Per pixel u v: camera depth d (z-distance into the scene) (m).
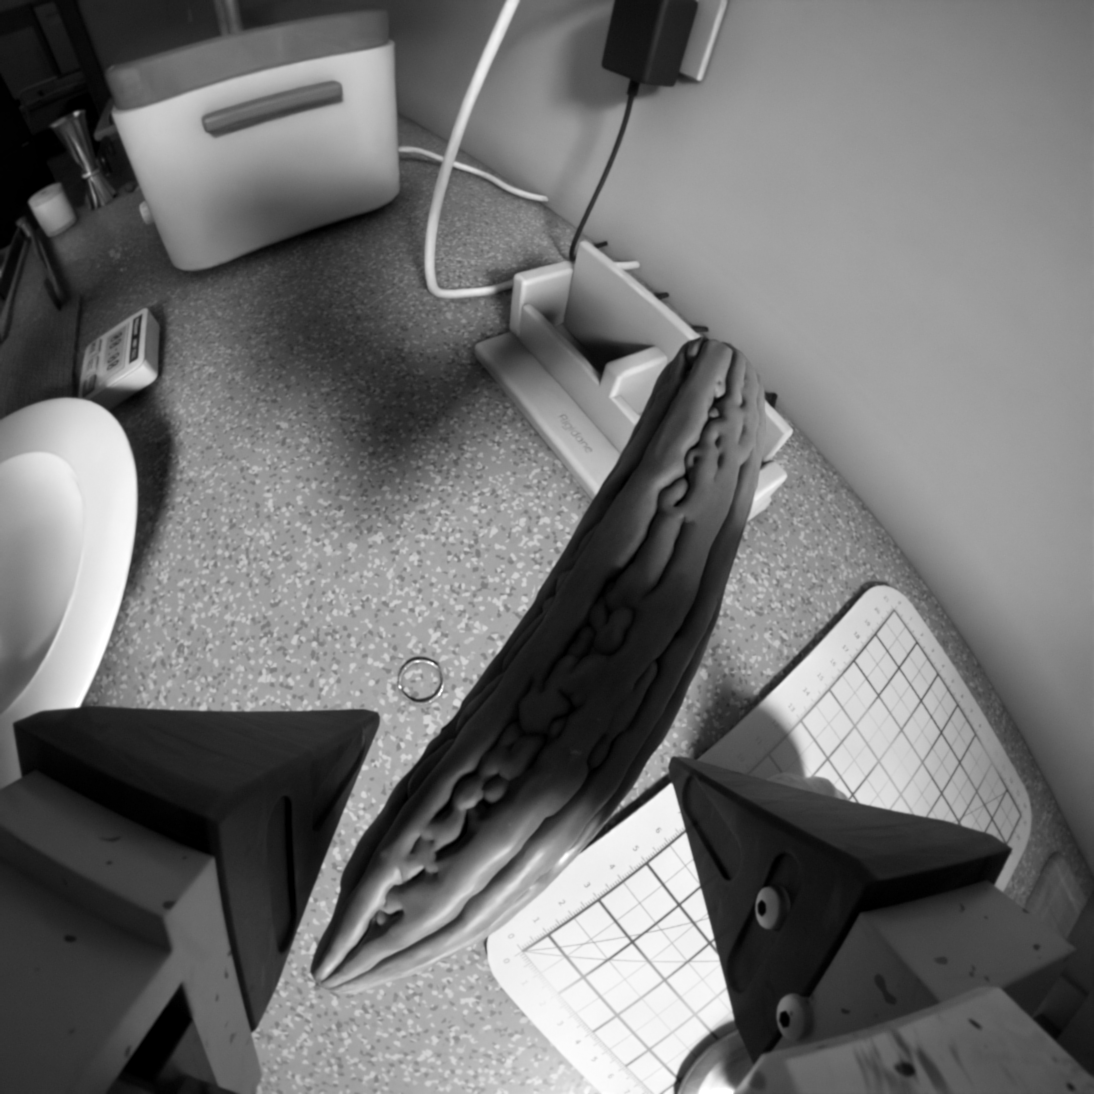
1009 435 0.179
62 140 0.265
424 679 0.201
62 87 2.080
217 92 0.187
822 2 0.127
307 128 0.248
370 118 0.270
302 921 0.146
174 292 0.289
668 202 0.288
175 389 0.248
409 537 0.228
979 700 0.231
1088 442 0.142
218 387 0.253
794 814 0.055
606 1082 0.127
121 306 0.278
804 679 0.220
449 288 0.315
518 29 0.275
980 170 0.127
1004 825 0.192
